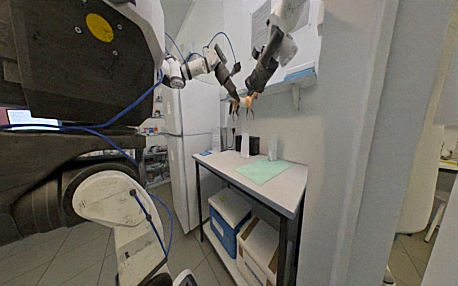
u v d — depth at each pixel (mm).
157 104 5002
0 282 903
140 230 284
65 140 192
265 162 818
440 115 137
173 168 1332
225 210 979
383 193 175
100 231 1326
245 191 568
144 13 215
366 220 192
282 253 435
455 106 128
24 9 136
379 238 183
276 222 1015
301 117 769
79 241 1214
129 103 232
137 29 217
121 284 279
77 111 188
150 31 231
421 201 315
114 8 189
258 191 476
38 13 143
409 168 156
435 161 298
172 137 1192
